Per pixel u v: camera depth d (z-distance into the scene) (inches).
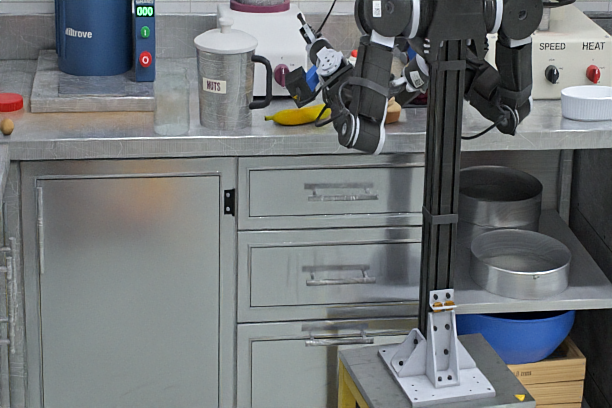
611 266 142.81
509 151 152.96
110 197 122.73
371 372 121.76
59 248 123.18
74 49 131.93
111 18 131.58
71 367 126.26
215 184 123.96
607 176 143.40
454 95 114.87
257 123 125.81
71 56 132.30
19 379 125.80
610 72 135.70
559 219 152.84
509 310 133.20
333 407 131.47
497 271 133.84
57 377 126.31
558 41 134.06
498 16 113.38
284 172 124.70
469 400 117.86
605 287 136.93
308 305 128.39
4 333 117.66
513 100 118.20
